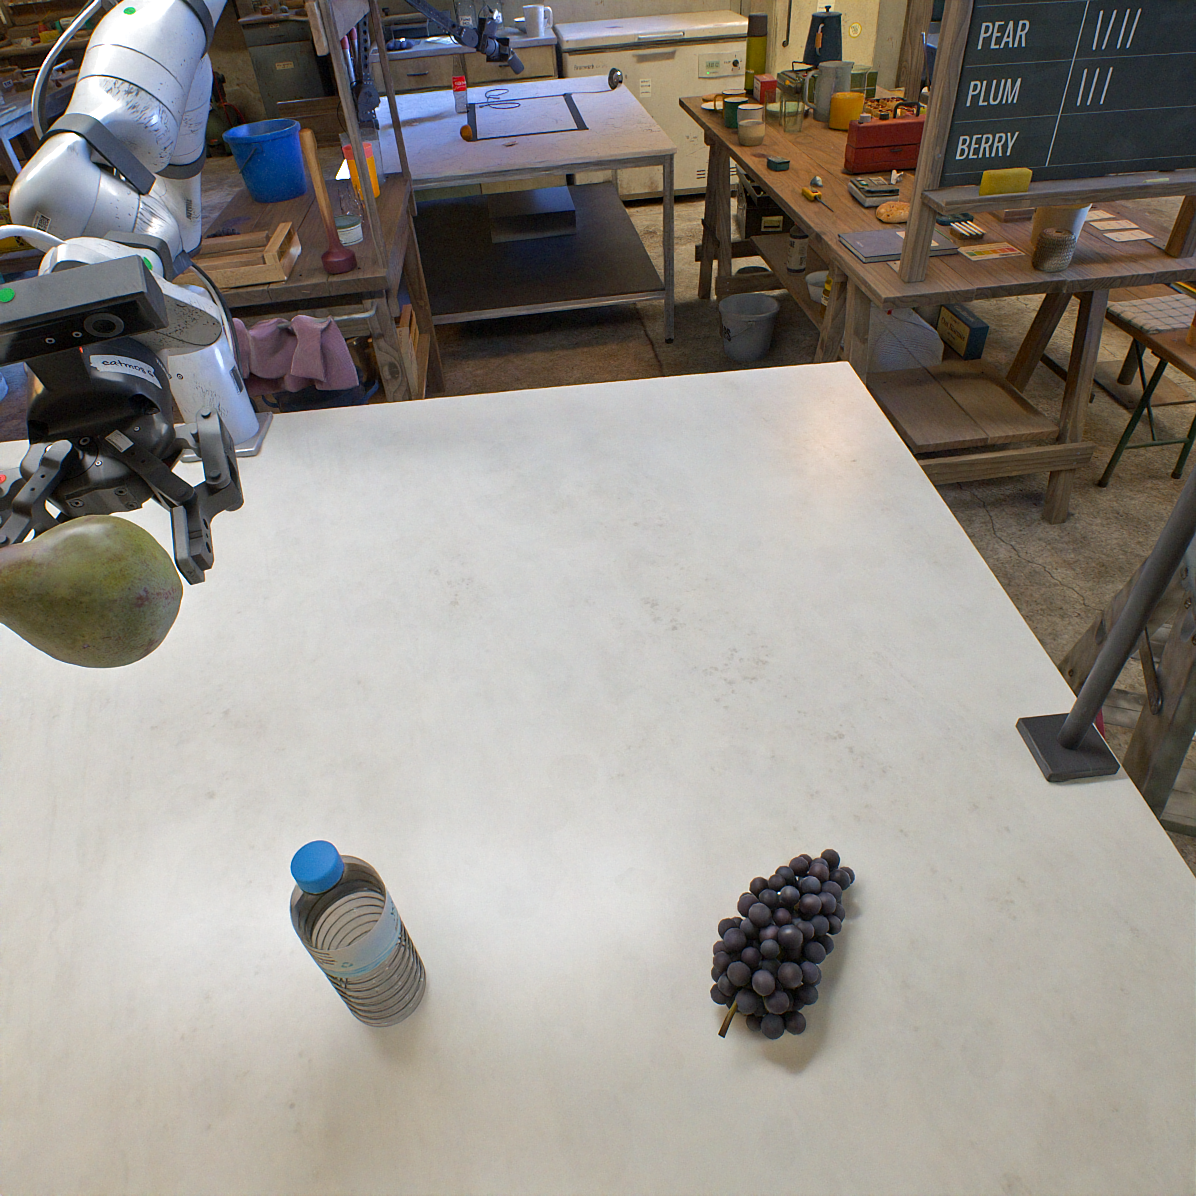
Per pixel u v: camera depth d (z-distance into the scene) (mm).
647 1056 516
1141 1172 450
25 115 4046
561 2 4347
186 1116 504
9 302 386
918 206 1528
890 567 857
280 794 687
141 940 595
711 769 680
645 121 3046
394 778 693
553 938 579
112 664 380
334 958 459
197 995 562
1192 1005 515
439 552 924
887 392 2290
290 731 739
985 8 1303
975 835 618
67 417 438
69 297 389
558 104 3389
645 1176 467
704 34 3999
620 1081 506
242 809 678
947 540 884
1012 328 3135
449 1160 479
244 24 5740
